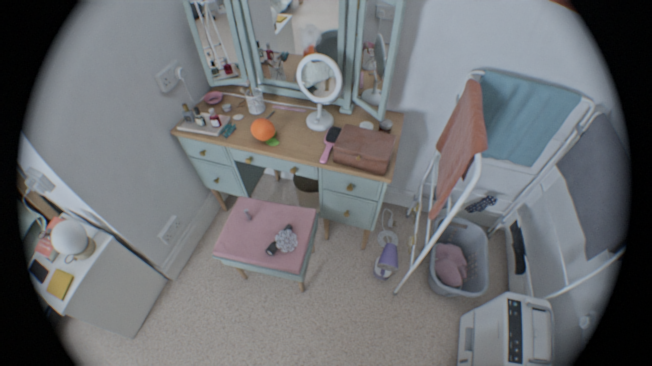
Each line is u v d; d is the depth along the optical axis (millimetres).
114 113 962
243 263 1184
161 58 1111
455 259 1521
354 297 1490
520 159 1191
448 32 974
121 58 924
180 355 1289
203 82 1425
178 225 1449
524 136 1096
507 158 1221
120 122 998
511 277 1501
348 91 1222
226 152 1255
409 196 1768
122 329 1234
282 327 1392
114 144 995
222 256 1187
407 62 1120
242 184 1446
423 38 1023
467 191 712
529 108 1010
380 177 1051
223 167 1363
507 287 1497
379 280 1548
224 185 1507
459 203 758
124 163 1063
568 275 1051
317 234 1737
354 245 1688
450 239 1706
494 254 1633
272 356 1303
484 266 1354
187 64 1273
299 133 1216
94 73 836
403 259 1627
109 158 987
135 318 1320
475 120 776
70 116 792
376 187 1120
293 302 1474
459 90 1140
